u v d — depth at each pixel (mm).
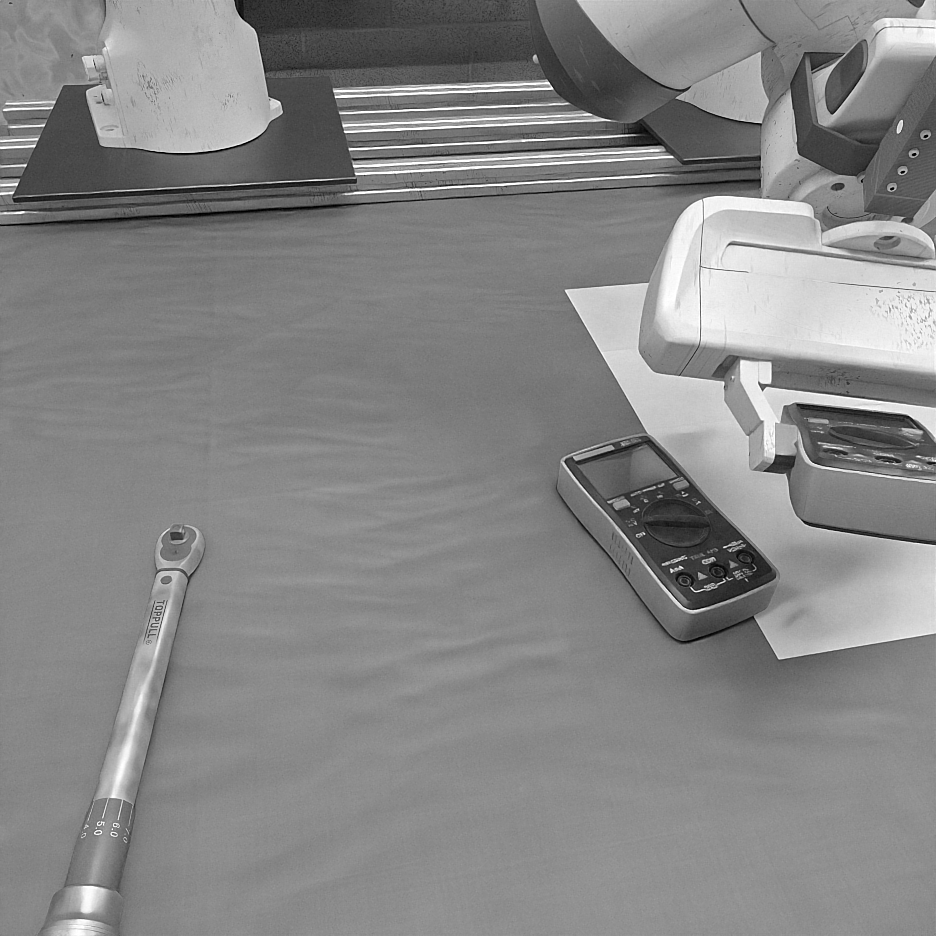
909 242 367
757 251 376
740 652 417
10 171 810
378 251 722
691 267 366
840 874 337
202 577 444
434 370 592
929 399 385
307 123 846
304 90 921
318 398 563
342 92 943
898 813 357
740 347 358
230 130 786
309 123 846
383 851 339
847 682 405
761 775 368
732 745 378
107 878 308
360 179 775
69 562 449
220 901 323
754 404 357
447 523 479
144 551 456
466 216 779
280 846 339
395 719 384
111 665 401
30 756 365
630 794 360
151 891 325
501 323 641
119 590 435
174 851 336
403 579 446
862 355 358
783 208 369
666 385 585
